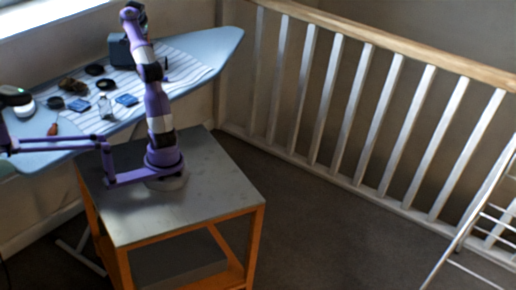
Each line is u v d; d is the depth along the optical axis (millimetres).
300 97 2468
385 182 2464
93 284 2116
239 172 1750
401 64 2057
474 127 3049
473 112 2997
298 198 2568
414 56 1970
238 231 2380
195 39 2090
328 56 3376
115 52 1827
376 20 3020
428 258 2320
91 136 1437
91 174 1702
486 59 2770
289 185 2637
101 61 1915
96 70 1830
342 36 2129
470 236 2394
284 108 3622
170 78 1853
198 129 1920
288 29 2288
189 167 1755
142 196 1637
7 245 2156
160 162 1594
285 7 2193
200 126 1935
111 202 1610
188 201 1632
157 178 1641
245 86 3028
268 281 2176
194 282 1987
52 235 2268
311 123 3824
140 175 1593
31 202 2149
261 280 2178
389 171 2408
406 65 3076
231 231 2377
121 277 1605
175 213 1589
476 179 3253
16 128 1587
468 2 2653
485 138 3049
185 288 1964
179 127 2715
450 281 2229
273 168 2730
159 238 1544
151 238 1524
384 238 2397
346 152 3785
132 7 1517
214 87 2755
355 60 3270
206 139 1877
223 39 2104
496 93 1881
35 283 2104
